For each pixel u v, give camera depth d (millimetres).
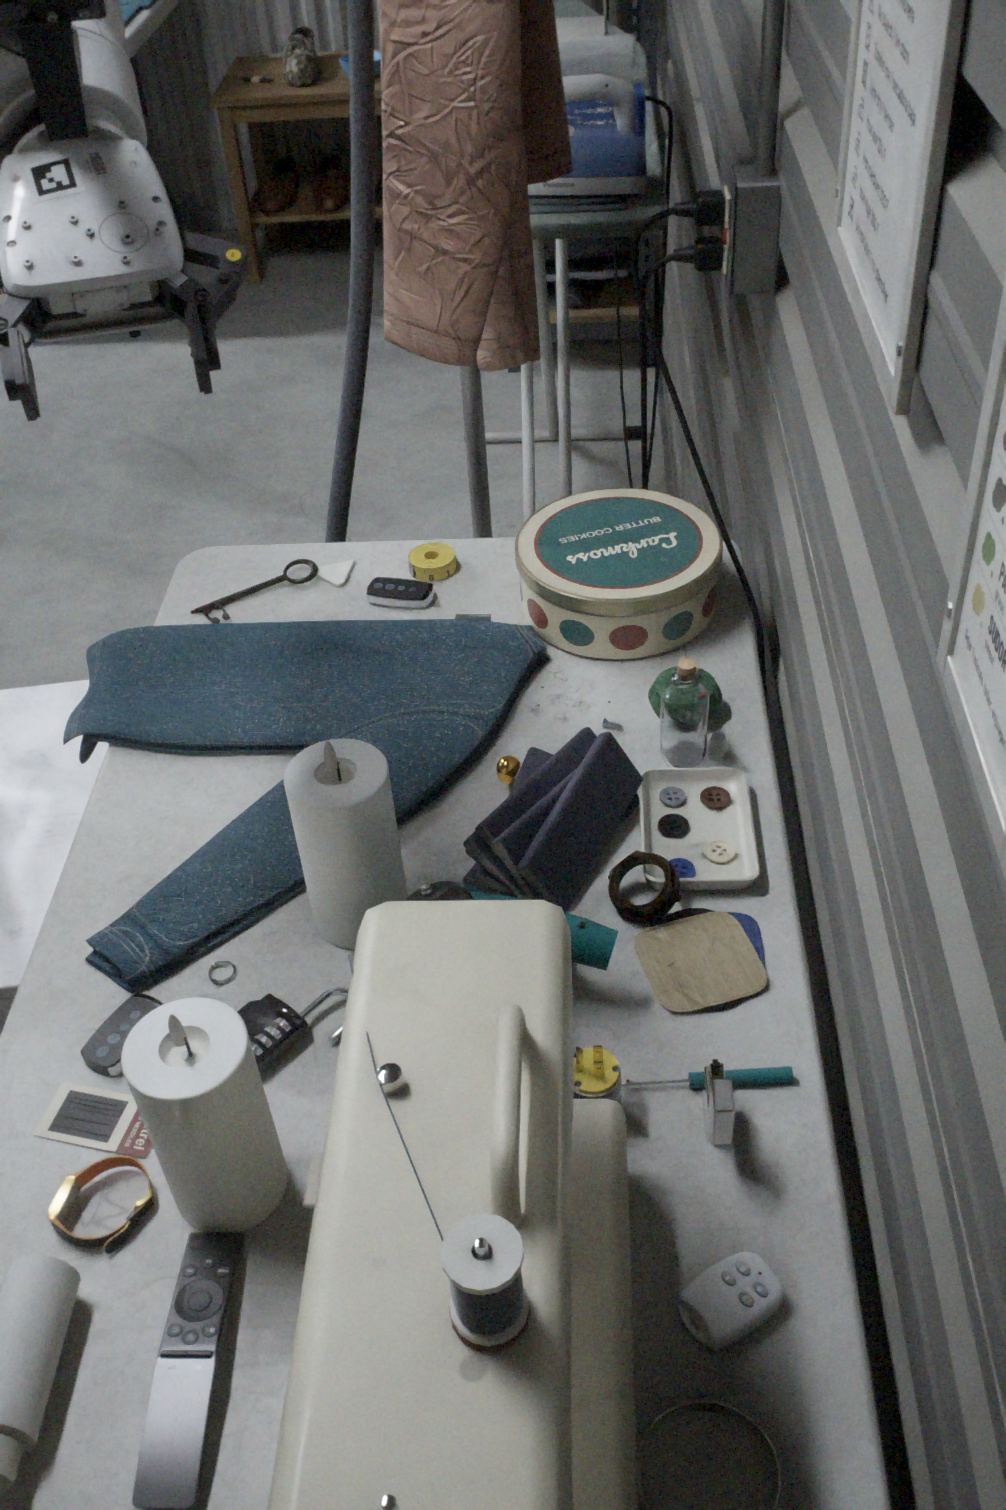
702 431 2151
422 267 1318
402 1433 517
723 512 1876
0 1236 908
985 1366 638
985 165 662
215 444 3221
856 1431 782
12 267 764
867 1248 931
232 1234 887
